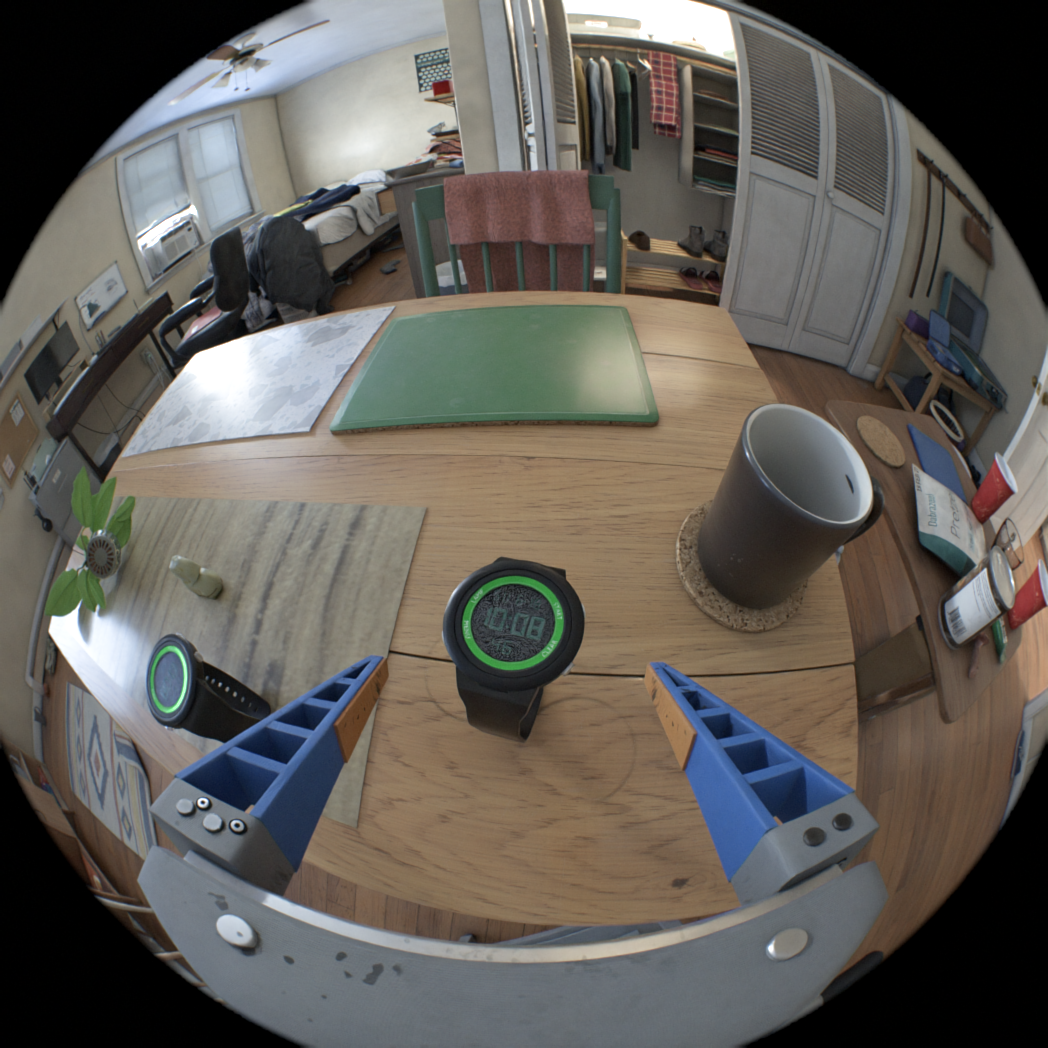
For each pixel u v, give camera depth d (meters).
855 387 1.496
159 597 0.251
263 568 0.262
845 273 1.137
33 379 0.600
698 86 0.825
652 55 0.654
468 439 0.317
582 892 0.139
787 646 0.203
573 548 0.255
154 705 0.114
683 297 1.970
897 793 0.528
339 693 0.095
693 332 0.398
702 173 1.341
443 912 0.577
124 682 0.201
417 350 0.394
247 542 0.277
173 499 0.319
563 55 0.571
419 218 0.591
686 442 0.300
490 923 0.559
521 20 0.334
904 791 0.519
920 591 0.274
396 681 0.214
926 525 0.287
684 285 1.745
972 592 0.193
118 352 1.235
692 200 1.602
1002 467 0.240
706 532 0.218
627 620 0.226
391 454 0.315
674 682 0.106
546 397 0.330
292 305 1.932
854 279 1.138
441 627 0.232
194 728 0.116
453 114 2.214
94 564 0.221
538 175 0.523
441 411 0.330
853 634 0.858
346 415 0.342
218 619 0.238
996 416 0.825
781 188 0.926
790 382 1.495
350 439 0.331
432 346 0.395
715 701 0.088
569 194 0.551
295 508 0.291
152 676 0.122
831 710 0.174
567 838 0.159
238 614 0.240
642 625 0.223
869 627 0.858
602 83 0.852
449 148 1.632
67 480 0.987
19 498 0.699
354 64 1.376
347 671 0.102
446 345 0.393
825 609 0.212
